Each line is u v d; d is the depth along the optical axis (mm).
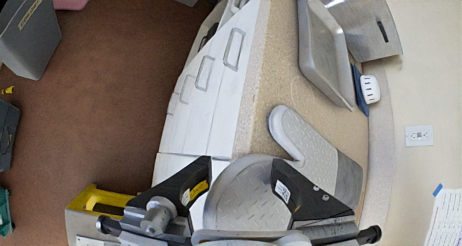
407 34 365
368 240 76
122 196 678
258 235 61
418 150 347
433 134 302
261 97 189
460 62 164
